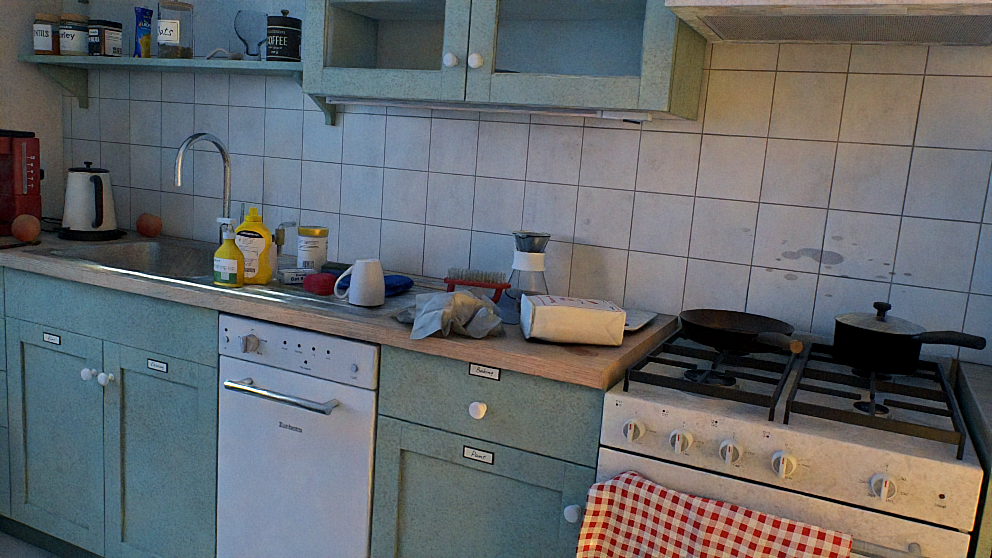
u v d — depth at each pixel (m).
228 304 1.787
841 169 1.750
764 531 1.253
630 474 1.377
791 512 1.296
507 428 1.544
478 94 1.784
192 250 2.442
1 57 2.623
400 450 1.664
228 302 1.786
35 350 2.172
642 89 1.621
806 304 1.815
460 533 1.631
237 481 1.876
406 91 1.865
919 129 1.675
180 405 1.948
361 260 1.823
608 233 2.002
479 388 1.561
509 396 1.534
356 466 1.713
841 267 1.774
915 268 1.709
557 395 1.489
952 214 1.667
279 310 1.723
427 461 1.646
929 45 1.646
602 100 1.661
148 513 2.048
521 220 2.103
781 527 1.244
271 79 2.412
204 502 1.940
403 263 2.282
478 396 1.564
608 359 1.490
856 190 1.742
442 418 1.607
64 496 2.193
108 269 2.009
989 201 1.635
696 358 1.718
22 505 2.270
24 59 2.596
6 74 2.645
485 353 1.512
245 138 2.484
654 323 1.848
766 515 1.261
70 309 2.075
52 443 2.188
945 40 1.581
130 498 2.072
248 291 1.855
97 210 2.388
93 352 2.055
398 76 1.870
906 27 1.475
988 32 1.464
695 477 1.360
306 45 1.975
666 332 1.857
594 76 1.666
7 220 2.434
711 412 1.353
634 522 1.353
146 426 2.011
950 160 1.657
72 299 2.066
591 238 2.023
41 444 2.210
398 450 1.665
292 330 1.742
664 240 1.942
